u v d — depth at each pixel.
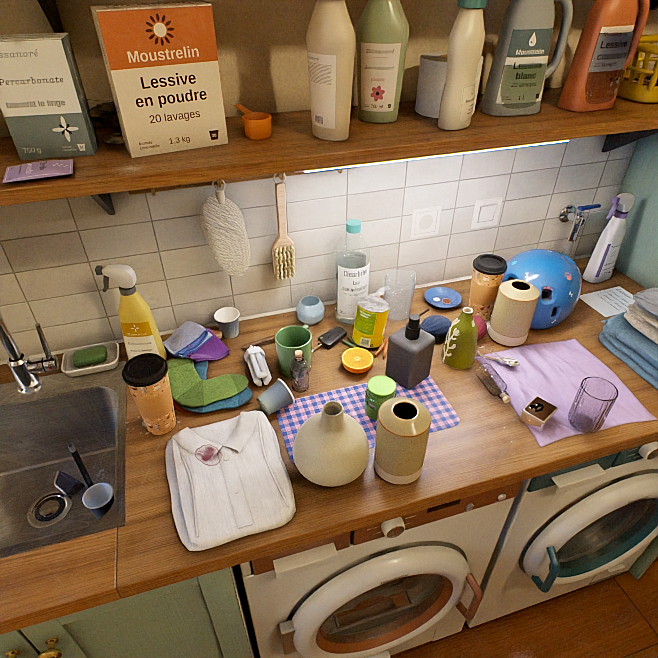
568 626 1.552
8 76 0.745
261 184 1.111
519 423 1.022
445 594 1.222
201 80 0.804
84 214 1.037
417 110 1.020
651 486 1.189
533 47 0.932
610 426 1.011
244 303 1.285
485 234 1.387
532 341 1.230
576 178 1.365
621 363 1.164
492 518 1.119
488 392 1.092
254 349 1.147
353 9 0.967
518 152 1.261
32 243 1.040
